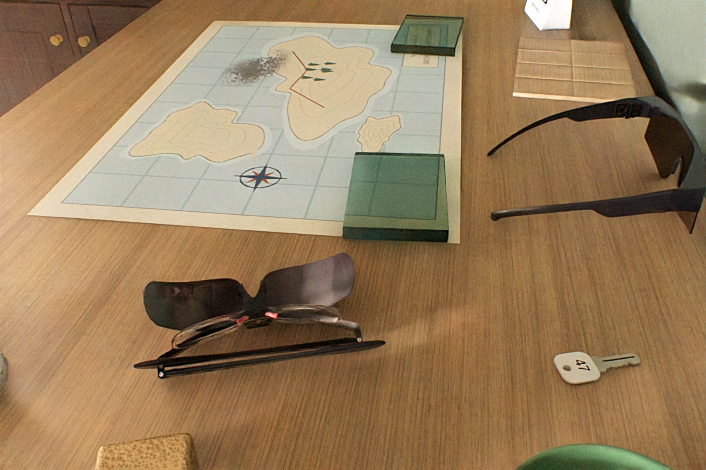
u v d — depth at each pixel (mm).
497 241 495
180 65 799
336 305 440
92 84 758
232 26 914
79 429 363
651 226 507
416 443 350
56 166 603
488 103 694
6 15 1994
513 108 683
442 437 353
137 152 620
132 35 894
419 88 727
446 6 971
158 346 413
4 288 463
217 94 727
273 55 820
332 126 656
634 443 348
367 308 437
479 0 991
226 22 929
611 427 356
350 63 792
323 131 648
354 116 673
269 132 649
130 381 390
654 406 367
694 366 390
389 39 859
